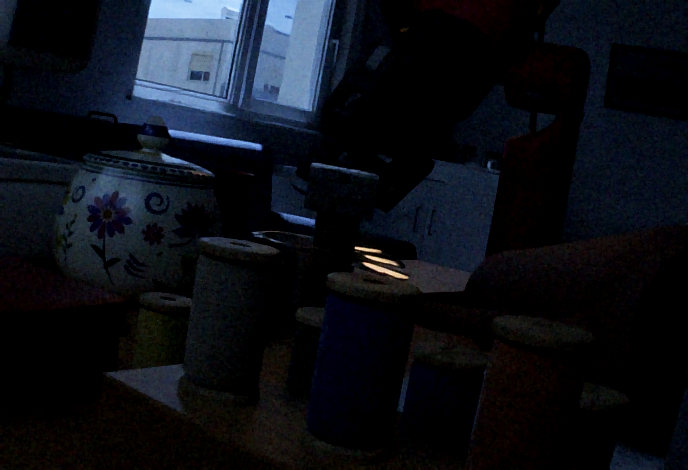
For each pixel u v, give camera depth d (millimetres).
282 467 207
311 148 4118
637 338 366
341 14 4255
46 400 320
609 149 4345
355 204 439
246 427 230
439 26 549
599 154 4375
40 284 347
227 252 241
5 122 2180
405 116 538
